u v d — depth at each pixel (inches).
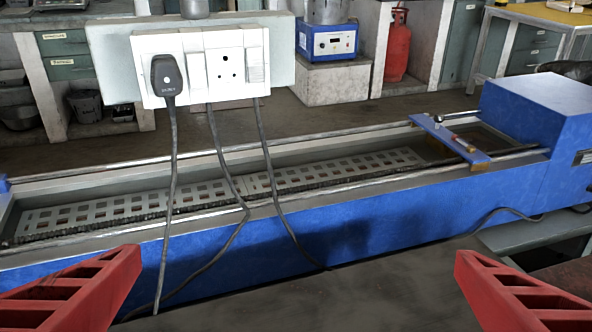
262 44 20.00
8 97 124.03
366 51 141.41
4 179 36.03
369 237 39.50
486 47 149.52
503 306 3.38
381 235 39.93
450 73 150.01
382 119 129.33
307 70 130.83
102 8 106.51
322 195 35.33
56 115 109.54
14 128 112.04
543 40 156.69
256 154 43.02
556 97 44.75
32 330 2.83
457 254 4.37
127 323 25.44
